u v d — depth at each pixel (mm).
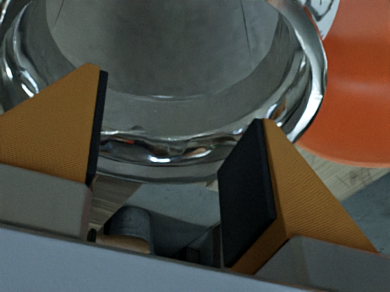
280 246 98
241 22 218
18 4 115
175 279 65
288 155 114
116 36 218
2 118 88
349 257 95
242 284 68
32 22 140
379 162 272
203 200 2113
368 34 258
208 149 171
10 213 73
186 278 65
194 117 177
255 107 164
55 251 61
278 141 115
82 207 79
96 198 568
